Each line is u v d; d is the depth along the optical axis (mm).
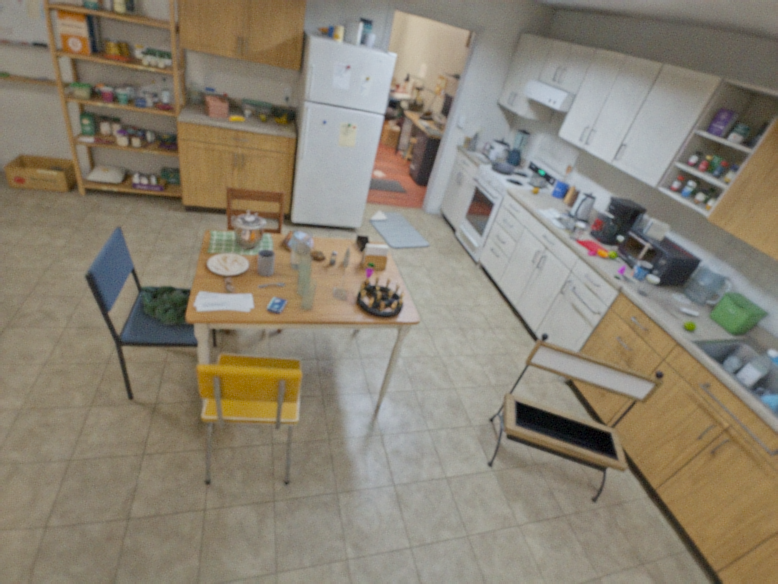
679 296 2567
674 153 2504
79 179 3538
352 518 1875
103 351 2312
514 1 3873
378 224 4479
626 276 2647
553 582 1832
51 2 3039
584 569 1911
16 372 2074
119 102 3318
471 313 3496
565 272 2988
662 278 2577
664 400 2234
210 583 1546
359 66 3241
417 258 4079
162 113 3393
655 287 2614
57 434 1870
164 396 2170
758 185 2064
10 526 1526
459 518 1988
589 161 3576
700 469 2032
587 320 2773
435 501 2034
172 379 2269
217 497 1813
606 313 2636
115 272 1839
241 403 1707
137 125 3735
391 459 2176
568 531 2055
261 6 3163
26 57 3215
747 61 2382
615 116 2936
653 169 2639
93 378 2156
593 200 3251
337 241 2491
